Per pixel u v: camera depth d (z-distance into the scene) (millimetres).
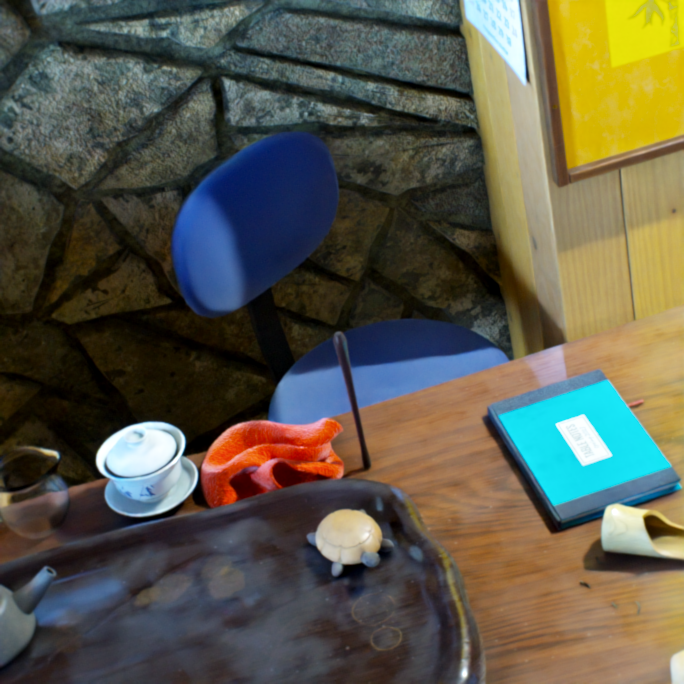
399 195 2557
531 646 1540
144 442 1759
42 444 2602
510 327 2717
